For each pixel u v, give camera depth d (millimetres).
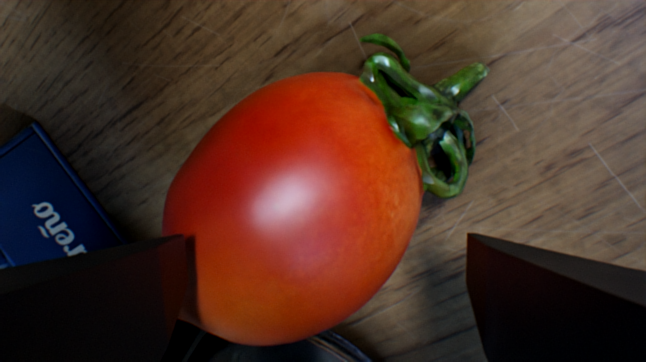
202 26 180
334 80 138
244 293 116
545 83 143
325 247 115
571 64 139
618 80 135
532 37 140
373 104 133
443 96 139
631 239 149
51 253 210
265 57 175
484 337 90
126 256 84
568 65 139
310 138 121
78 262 78
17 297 61
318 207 115
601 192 147
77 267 75
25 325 62
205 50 183
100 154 224
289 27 167
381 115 131
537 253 79
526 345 74
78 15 200
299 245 114
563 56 139
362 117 127
